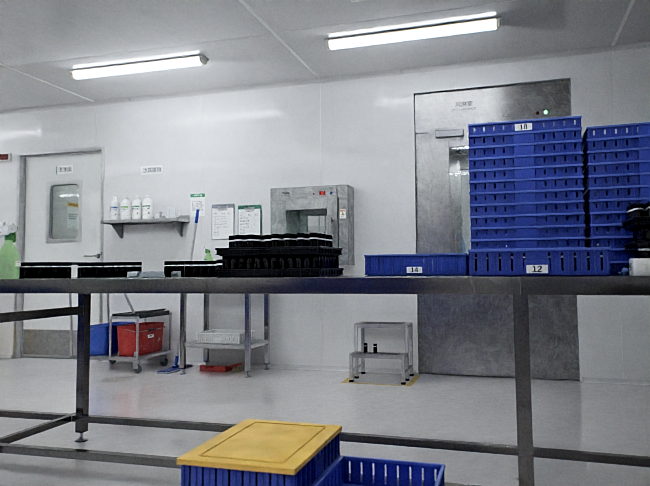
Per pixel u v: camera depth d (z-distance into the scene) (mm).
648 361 4425
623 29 4278
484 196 2292
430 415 3503
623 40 4482
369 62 4868
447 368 4838
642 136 2142
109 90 5573
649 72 4521
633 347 4458
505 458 2707
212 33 4256
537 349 4649
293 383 4524
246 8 3858
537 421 3360
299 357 5208
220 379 4724
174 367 5186
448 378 4686
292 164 5318
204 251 5528
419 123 5049
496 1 3798
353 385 4426
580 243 2190
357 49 4582
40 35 4292
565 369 4625
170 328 5496
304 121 5304
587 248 1776
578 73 4663
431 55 4727
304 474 1496
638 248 1776
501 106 4861
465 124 4937
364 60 4821
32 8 3860
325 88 5263
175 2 3770
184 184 5623
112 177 5857
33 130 6159
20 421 3480
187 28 4168
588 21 4128
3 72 5079
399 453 2784
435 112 5014
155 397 4078
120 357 5051
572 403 3807
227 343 4956
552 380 4589
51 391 4341
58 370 5270
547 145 2238
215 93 5573
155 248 5680
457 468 2573
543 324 4645
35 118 6159
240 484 1453
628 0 3821
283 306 5275
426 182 5006
